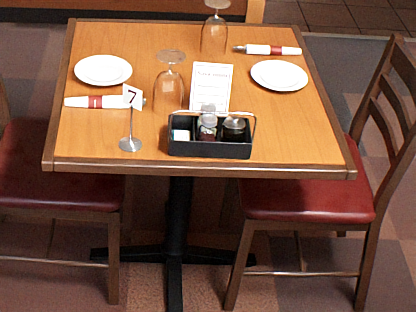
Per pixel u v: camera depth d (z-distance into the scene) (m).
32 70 3.382
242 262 1.963
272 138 1.642
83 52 2.025
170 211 2.121
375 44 3.525
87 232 2.423
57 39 3.646
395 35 1.888
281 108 1.749
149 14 3.692
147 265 2.278
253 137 1.535
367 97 2.005
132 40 2.080
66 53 2.022
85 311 2.120
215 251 2.249
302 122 1.693
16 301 2.162
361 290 1.996
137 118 1.732
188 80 1.878
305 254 2.281
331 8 3.903
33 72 3.366
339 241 2.323
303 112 1.731
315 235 2.356
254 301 2.121
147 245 2.276
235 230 2.401
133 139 1.642
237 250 1.951
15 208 1.970
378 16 3.810
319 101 1.771
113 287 2.091
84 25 2.172
